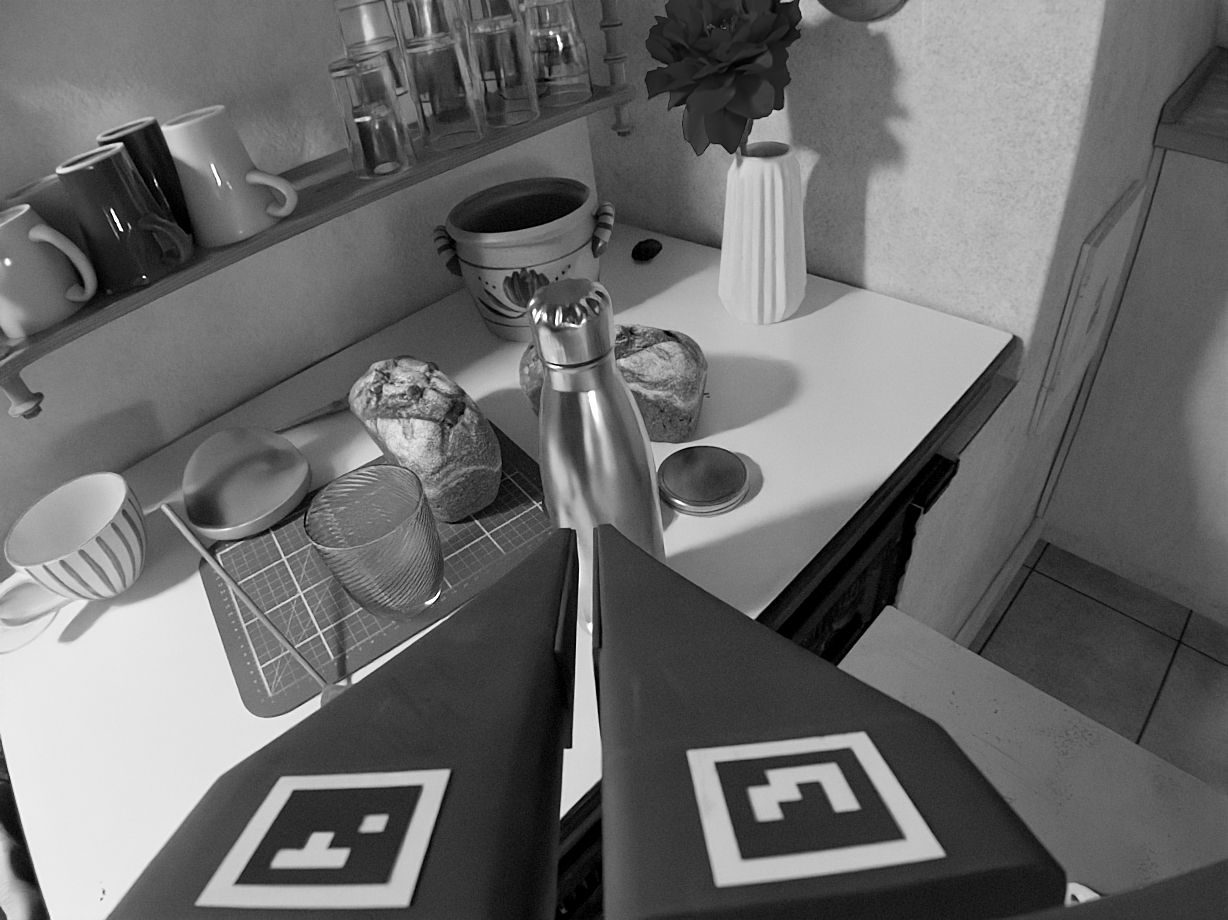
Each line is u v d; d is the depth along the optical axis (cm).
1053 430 107.4
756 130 80.5
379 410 56.9
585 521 39.3
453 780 6.7
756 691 7.9
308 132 73.8
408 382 59.1
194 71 63.4
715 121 62.0
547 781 7.5
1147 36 62.8
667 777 6.5
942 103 63.4
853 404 64.6
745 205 69.7
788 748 6.7
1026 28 54.4
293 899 5.2
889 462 58.1
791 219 70.1
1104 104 58.2
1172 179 84.9
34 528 57.2
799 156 78.3
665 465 60.0
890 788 5.9
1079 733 34.8
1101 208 72.7
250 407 79.3
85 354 66.8
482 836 5.9
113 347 68.5
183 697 49.3
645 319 81.9
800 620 54.5
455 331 86.1
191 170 54.4
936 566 79.4
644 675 8.6
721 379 70.5
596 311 32.9
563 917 45.9
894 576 70.4
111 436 71.7
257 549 60.2
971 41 58.4
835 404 64.9
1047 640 125.1
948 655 39.8
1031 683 119.3
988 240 67.4
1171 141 81.1
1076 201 62.7
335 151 76.8
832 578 57.1
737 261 73.5
